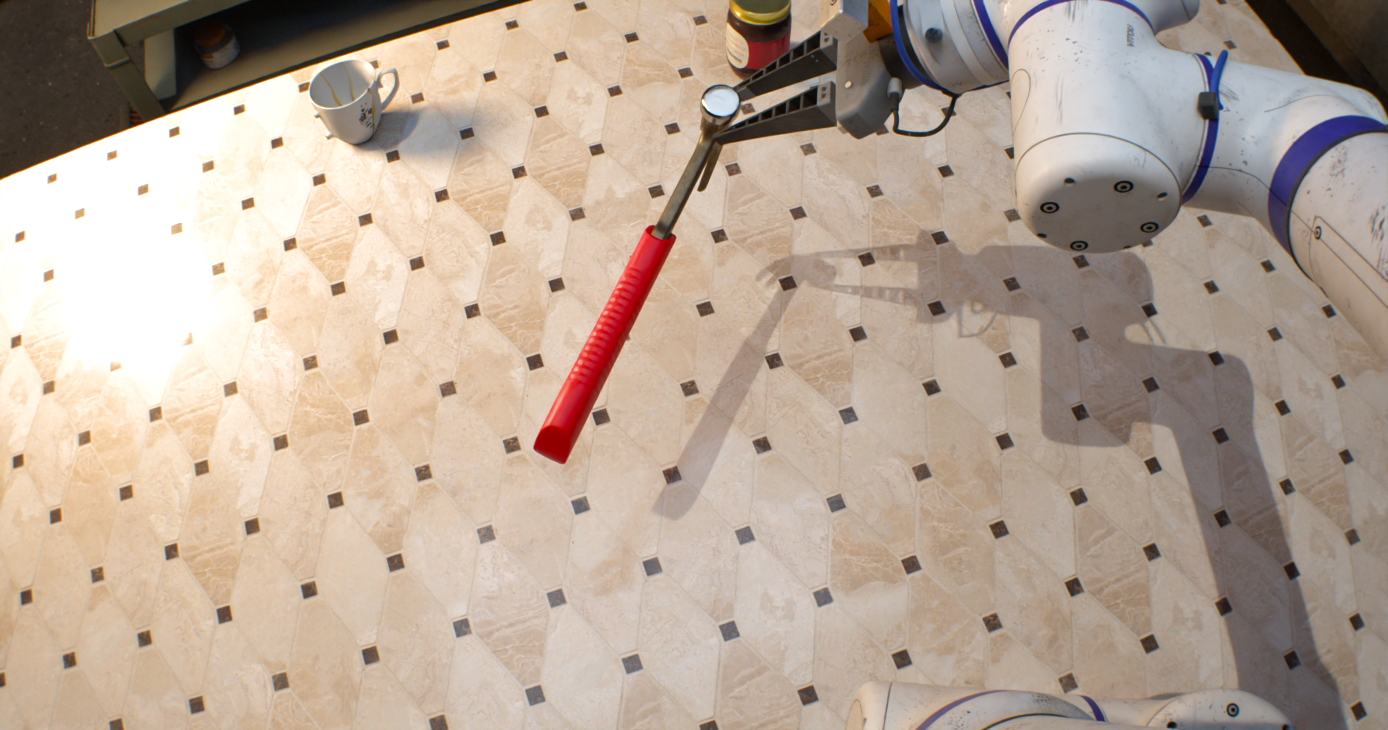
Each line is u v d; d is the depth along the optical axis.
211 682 0.899
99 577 0.945
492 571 0.957
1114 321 1.081
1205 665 0.902
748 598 0.944
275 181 1.178
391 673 0.909
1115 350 1.064
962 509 0.983
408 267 1.117
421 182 1.172
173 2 1.399
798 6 1.304
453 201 1.158
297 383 1.050
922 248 1.125
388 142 1.202
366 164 1.187
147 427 1.026
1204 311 1.087
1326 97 0.514
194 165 1.194
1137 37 0.556
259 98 1.243
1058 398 1.038
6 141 2.313
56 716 0.875
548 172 1.176
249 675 0.904
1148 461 1.003
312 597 0.942
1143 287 1.101
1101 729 0.403
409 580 0.952
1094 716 0.651
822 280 1.105
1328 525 0.964
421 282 1.108
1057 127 0.537
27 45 2.483
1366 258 0.408
